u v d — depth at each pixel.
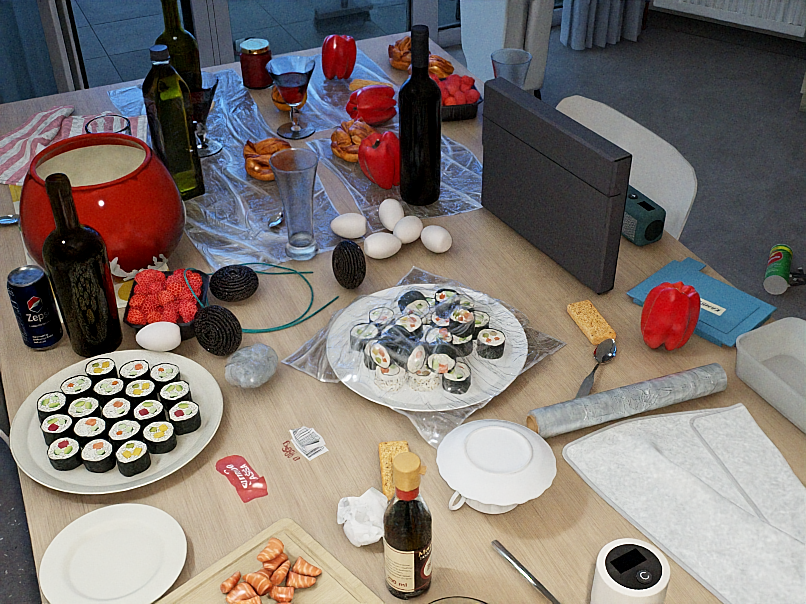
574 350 1.479
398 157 1.829
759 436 1.319
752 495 1.240
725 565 1.156
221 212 1.804
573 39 4.282
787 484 1.252
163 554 1.164
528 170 1.628
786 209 3.247
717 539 1.187
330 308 1.568
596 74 4.120
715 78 4.080
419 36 1.634
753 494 1.241
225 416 1.370
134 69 4.194
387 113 2.051
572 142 1.502
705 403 1.384
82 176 1.711
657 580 0.803
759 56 4.261
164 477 1.278
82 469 1.279
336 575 1.140
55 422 1.311
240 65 2.339
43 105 2.172
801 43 4.200
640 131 1.946
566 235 1.601
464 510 1.230
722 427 1.338
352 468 1.289
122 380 1.380
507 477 1.178
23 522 2.201
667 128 3.720
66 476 1.269
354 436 1.336
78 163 1.688
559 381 1.423
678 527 1.202
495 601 1.121
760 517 1.211
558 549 1.180
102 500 1.247
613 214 1.495
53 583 1.127
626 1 4.319
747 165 3.487
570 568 1.158
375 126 2.077
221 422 1.360
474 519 1.218
